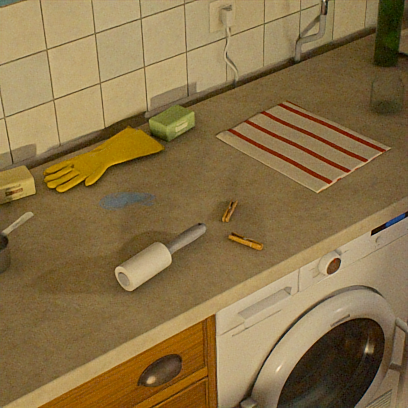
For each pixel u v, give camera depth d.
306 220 1.686
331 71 2.225
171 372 1.547
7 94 1.873
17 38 1.826
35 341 1.460
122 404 1.549
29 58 1.864
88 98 2.001
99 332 1.466
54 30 1.869
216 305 1.526
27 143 1.960
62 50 1.903
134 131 2.035
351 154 1.872
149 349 1.523
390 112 2.018
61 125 1.991
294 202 1.741
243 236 1.644
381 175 1.797
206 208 1.750
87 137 2.056
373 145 1.894
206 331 1.595
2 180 1.828
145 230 1.704
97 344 1.441
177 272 1.584
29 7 1.810
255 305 1.679
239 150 1.932
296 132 1.973
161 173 1.878
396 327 1.963
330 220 1.679
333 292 1.849
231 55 2.195
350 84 2.155
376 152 1.868
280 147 1.923
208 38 2.127
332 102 2.084
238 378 1.775
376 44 2.202
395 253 1.905
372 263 1.870
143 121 2.133
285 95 2.135
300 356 1.780
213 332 1.607
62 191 1.841
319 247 1.625
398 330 2.068
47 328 1.485
